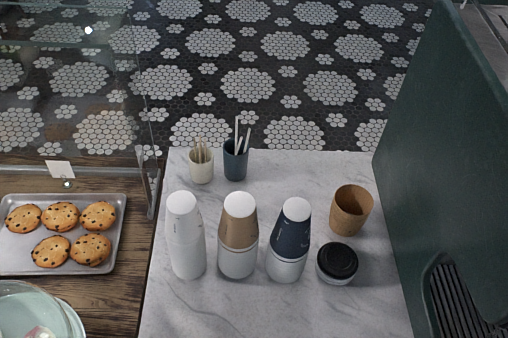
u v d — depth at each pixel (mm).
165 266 984
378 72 3012
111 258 1104
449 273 883
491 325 812
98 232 1155
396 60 3119
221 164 1194
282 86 2856
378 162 1080
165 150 2428
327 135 2574
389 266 1013
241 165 1102
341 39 3261
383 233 1073
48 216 1148
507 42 707
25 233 1141
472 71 660
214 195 1123
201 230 853
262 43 3171
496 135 595
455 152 704
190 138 2499
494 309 588
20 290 1041
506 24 744
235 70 2942
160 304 925
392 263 1019
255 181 1160
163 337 880
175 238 834
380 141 1069
